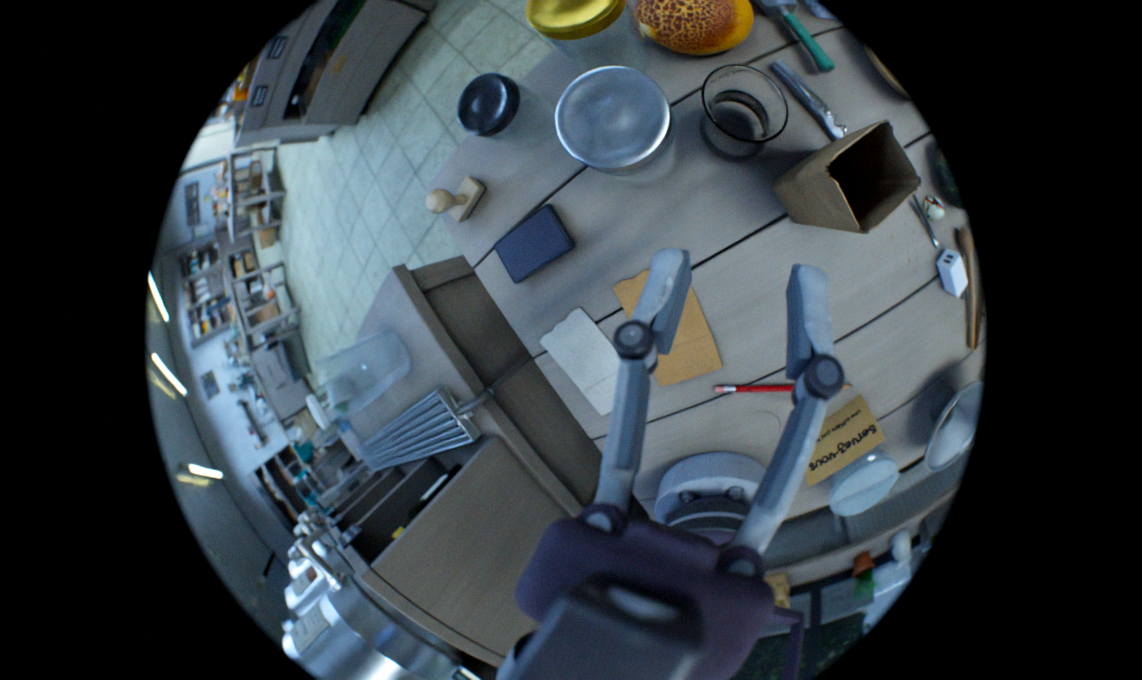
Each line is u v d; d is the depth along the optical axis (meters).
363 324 0.519
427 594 0.246
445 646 0.231
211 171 1.712
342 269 1.862
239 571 0.840
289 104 0.794
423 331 0.434
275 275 2.973
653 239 0.269
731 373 0.287
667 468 0.373
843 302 0.204
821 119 0.140
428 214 1.306
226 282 2.748
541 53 0.784
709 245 0.249
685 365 0.302
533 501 0.445
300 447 0.680
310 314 2.561
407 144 1.186
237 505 2.000
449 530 0.320
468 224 0.346
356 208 1.533
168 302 1.622
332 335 2.400
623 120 0.139
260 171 1.764
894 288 0.166
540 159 0.278
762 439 0.297
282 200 2.122
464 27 0.794
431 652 0.205
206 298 2.402
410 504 0.513
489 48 0.827
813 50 0.097
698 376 0.305
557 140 0.262
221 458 2.096
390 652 0.172
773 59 0.136
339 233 1.721
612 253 0.292
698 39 0.135
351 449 1.017
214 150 1.595
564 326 0.346
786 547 0.960
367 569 0.215
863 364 0.210
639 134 0.140
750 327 0.261
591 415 0.387
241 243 3.117
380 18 0.586
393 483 0.728
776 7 0.088
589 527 0.055
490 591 0.307
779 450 0.057
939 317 0.135
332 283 2.023
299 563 0.422
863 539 0.555
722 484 0.291
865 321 0.196
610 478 0.068
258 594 0.853
